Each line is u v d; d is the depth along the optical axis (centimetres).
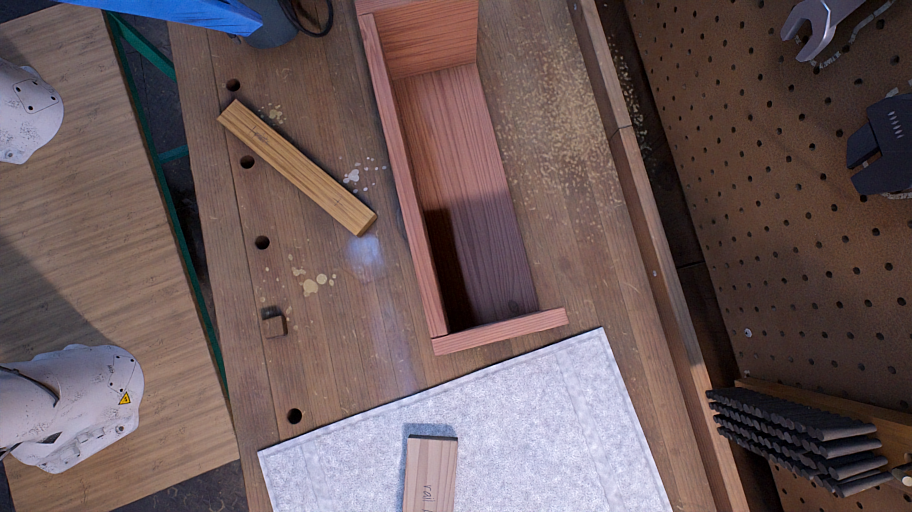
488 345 59.7
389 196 62.2
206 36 65.2
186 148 140.5
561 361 59.1
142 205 80.0
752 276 45.3
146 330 77.1
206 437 74.9
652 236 57.3
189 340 76.9
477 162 61.2
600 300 60.6
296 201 62.0
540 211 62.2
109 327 77.1
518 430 57.8
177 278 78.3
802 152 35.8
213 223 61.4
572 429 57.9
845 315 35.4
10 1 160.7
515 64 65.1
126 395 72.7
